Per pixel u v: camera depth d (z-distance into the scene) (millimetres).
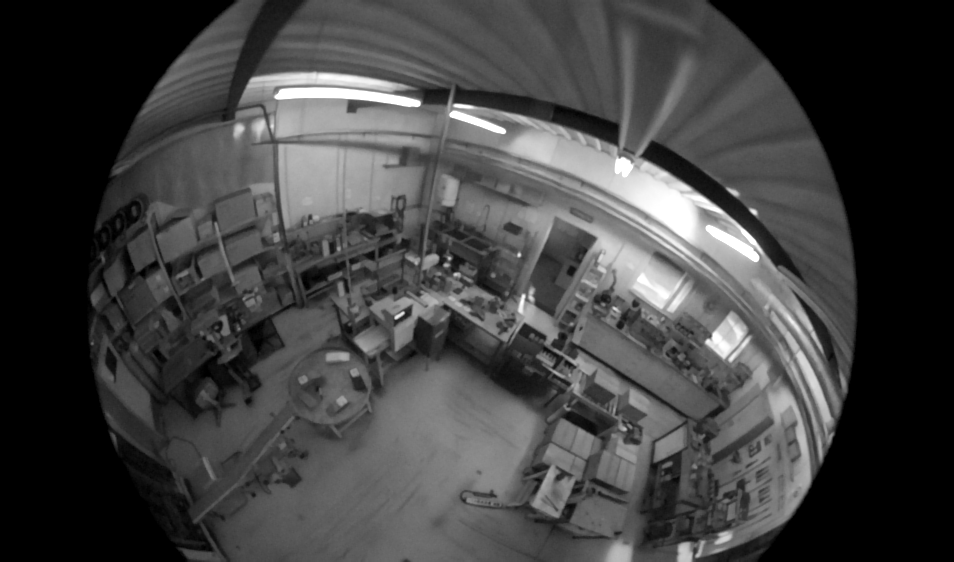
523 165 338
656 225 3000
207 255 1650
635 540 1464
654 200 2837
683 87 206
